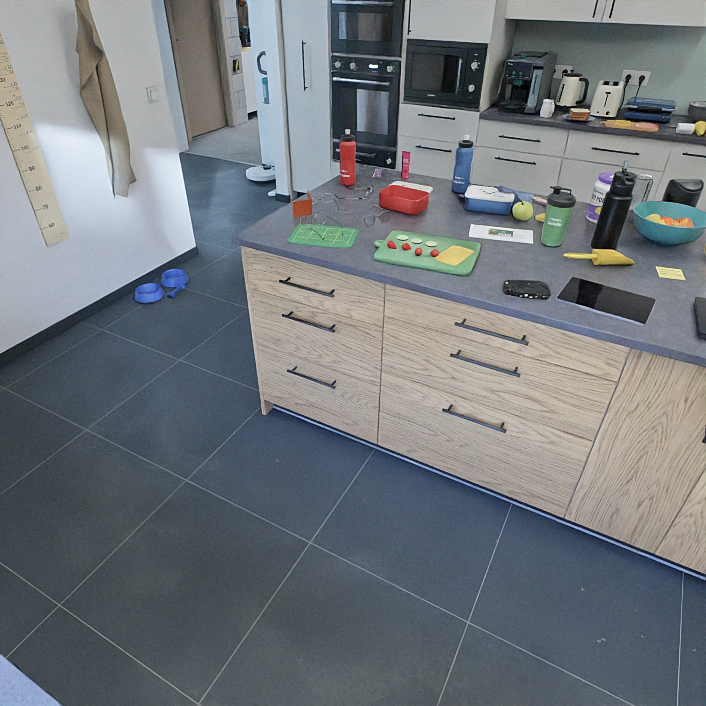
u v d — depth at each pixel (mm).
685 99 3500
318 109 4176
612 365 1524
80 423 2469
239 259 3835
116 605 1770
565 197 1776
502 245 1888
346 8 3673
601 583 1833
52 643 1671
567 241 1915
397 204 2121
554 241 1862
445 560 1903
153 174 3340
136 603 1775
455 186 2303
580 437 1708
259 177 5080
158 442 2371
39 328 2957
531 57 3526
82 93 2725
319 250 1854
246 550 1936
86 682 1580
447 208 2172
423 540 1969
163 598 1789
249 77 6972
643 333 1439
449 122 3738
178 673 1600
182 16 5863
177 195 3566
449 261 1743
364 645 1666
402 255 1785
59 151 2764
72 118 2773
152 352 2919
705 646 1664
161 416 2507
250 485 2176
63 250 2948
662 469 1623
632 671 1605
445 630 1704
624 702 1538
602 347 1510
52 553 1925
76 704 1533
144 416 2507
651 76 3523
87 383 2704
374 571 1869
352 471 2237
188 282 3559
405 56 3669
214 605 1770
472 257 1773
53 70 2618
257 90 5034
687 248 1868
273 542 1962
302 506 2092
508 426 1829
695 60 3372
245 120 7101
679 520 1690
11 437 2396
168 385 2691
